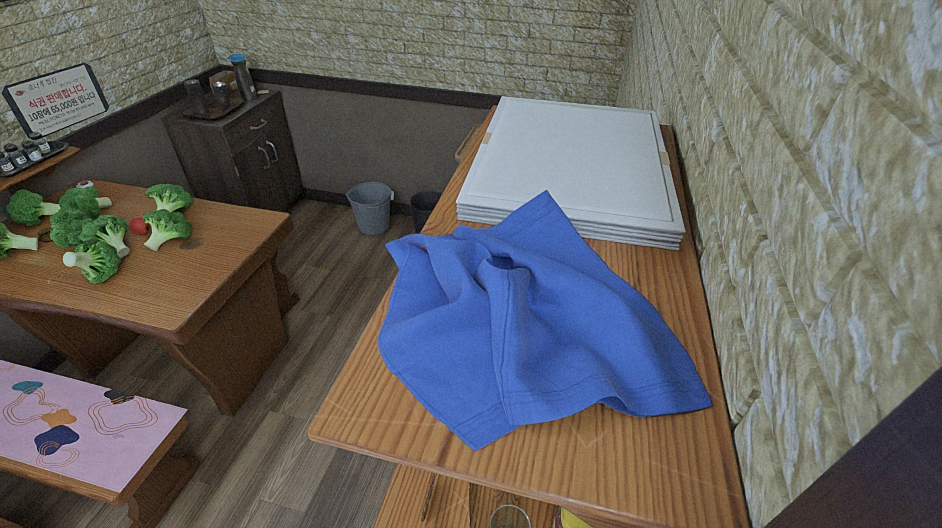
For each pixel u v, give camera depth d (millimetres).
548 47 2336
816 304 293
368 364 411
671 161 716
